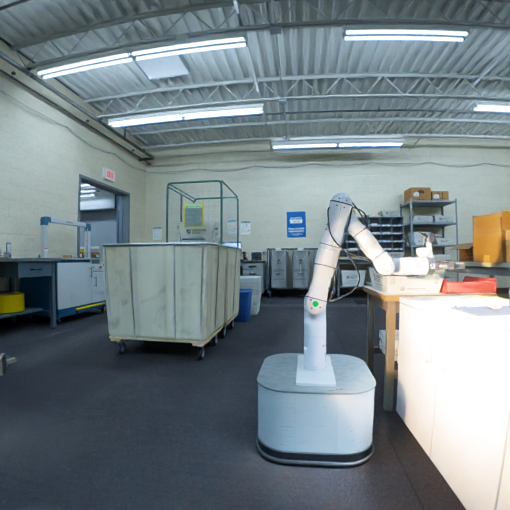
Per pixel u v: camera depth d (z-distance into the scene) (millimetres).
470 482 730
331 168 6447
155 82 4399
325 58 3872
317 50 3655
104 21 3000
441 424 931
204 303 2271
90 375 1948
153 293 2309
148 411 1500
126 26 3168
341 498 899
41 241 3523
